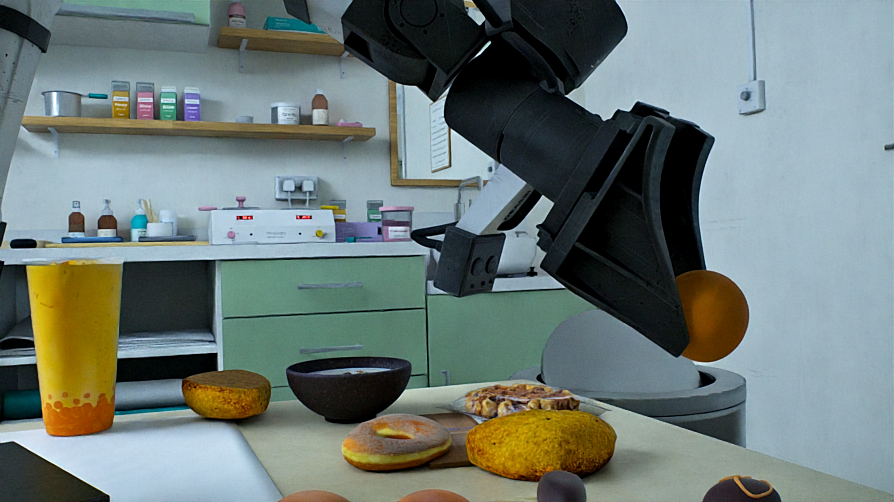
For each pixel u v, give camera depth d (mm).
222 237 2225
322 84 2651
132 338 2047
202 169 2497
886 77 1756
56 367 681
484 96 444
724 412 1058
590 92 3001
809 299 1990
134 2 2132
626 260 393
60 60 2345
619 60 2805
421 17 426
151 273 2419
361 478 546
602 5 449
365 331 2158
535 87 440
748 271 2202
